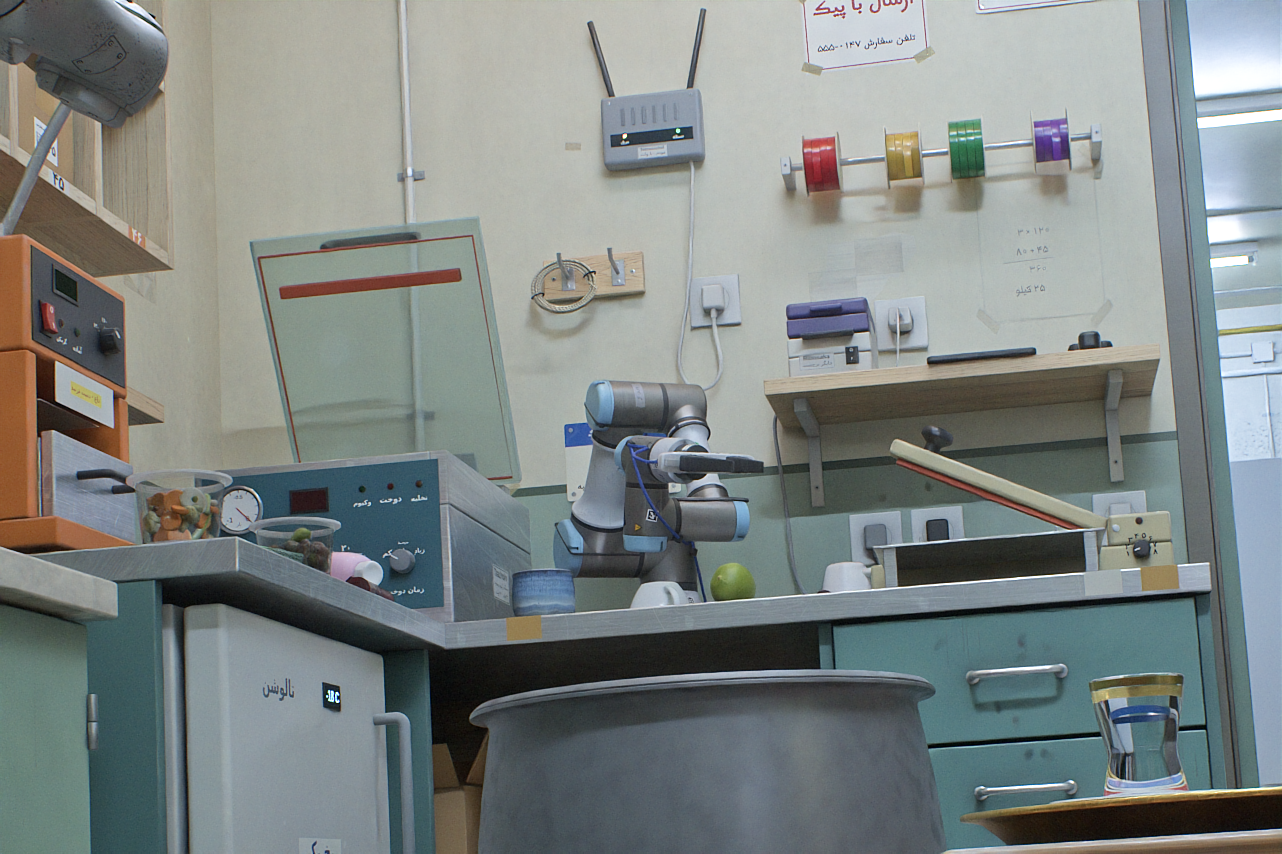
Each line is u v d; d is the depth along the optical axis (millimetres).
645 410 2979
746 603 2577
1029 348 3026
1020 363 3035
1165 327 3255
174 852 1938
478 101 3457
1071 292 3282
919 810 1938
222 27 3536
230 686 1963
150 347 3180
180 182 3351
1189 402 3229
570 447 3356
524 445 3371
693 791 1825
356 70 3493
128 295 3113
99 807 1923
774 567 3291
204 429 3370
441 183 3447
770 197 3368
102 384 2175
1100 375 3087
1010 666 2535
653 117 3372
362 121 3480
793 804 1836
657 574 3122
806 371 3118
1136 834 1066
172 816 1942
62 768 1778
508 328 3400
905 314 3254
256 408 3441
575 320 3386
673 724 1844
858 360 3108
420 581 2729
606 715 1863
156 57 1247
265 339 3454
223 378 3456
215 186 3501
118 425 2214
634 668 2977
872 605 2555
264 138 3500
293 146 3491
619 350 3370
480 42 3470
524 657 2758
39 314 2038
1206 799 1028
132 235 2582
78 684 1820
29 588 1689
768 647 2818
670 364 3355
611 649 2729
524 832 1890
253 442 3434
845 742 1881
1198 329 3244
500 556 2995
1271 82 6009
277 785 2066
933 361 3042
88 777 1826
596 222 3402
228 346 3462
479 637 2617
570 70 3442
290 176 3485
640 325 3370
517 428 3376
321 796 2193
